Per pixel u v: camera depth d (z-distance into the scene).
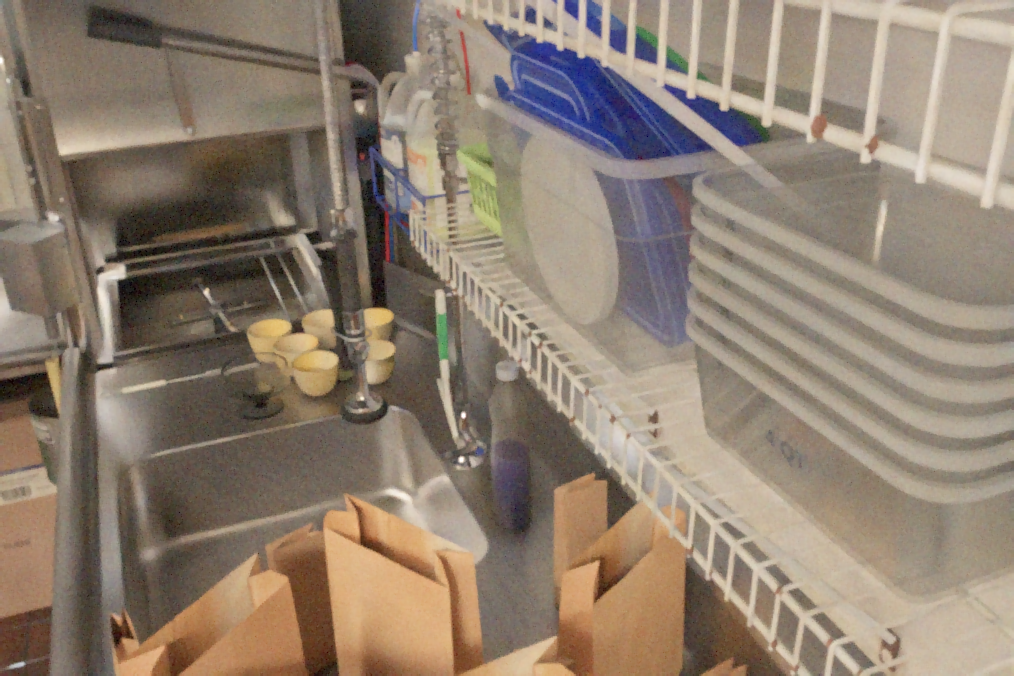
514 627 1.384
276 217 2.807
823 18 0.309
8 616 2.721
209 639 1.084
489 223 1.208
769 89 0.341
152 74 1.939
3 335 2.325
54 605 1.365
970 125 0.794
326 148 2.453
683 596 1.242
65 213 1.976
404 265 2.737
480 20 1.809
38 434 2.151
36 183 1.956
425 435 1.857
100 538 1.601
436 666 1.151
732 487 1.266
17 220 2.638
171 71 1.913
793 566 0.893
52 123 1.907
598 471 1.507
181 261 2.693
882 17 0.285
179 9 1.910
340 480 1.999
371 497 2.033
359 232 2.218
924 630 0.964
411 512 1.996
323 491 1.995
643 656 1.180
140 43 1.833
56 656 1.270
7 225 2.650
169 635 1.022
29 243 1.891
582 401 1.602
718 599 1.217
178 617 1.028
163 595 1.794
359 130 2.154
